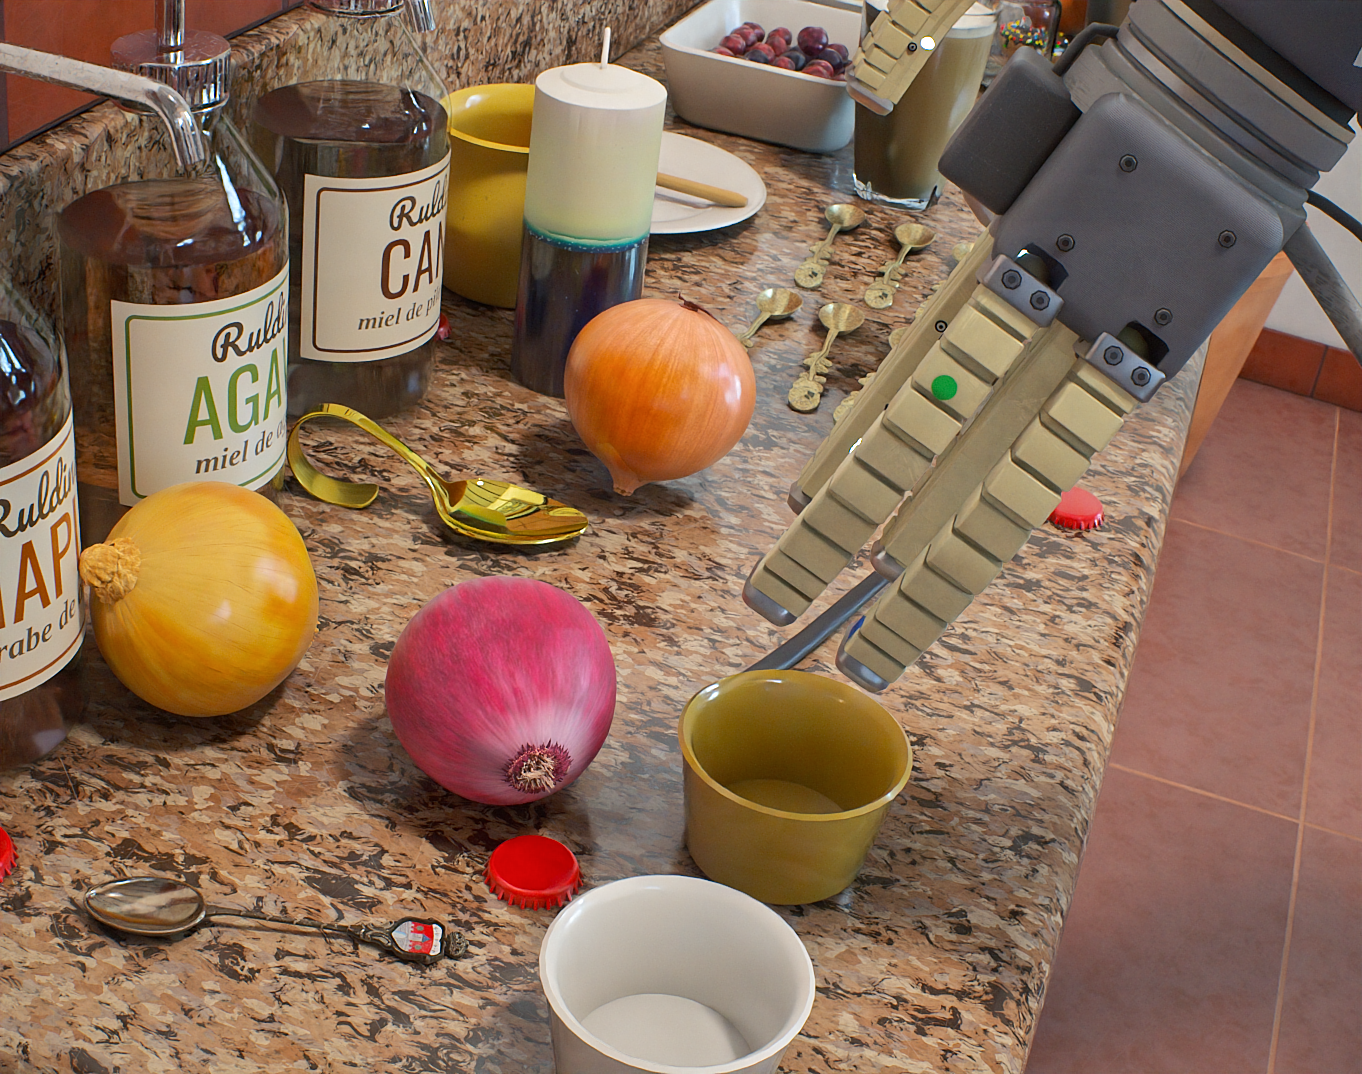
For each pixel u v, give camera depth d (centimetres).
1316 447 286.8
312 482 74.5
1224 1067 172.8
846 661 47.6
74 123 69.4
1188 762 213.7
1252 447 283.7
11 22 63.8
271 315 64.8
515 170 86.2
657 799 61.5
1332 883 197.7
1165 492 84.3
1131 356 42.2
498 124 93.3
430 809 59.7
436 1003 52.7
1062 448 43.0
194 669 58.0
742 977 52.0
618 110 76.2
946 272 101.3
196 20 76.0
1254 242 40.5
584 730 57.2
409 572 70.9
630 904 51.6
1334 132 41.4
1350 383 297.8
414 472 77.0
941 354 42.8
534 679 56.1
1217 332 246.7
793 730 61.3
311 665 65.3
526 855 57.6
